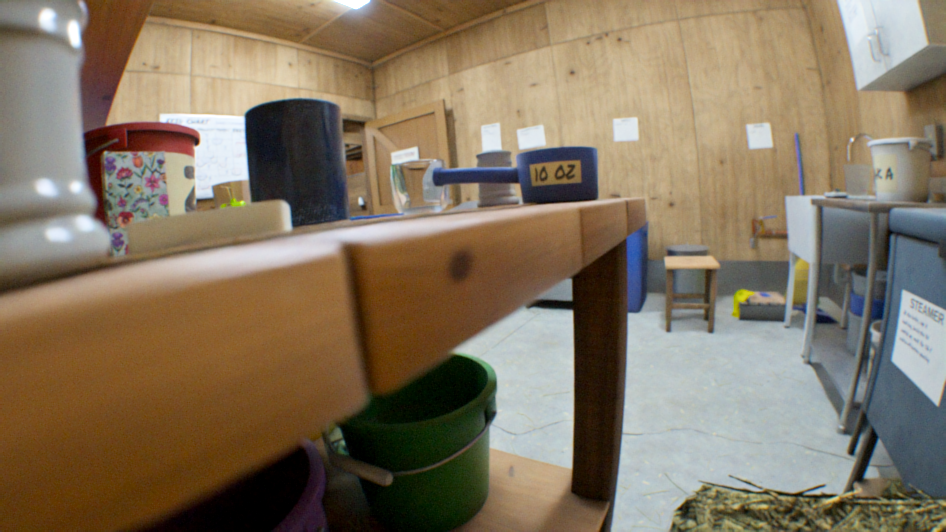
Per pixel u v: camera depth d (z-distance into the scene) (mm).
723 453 1048
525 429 1427
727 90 2486
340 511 484
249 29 3011
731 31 2337
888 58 790
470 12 3435
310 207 273
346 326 73
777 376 1430
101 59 328
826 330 1752
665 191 2958
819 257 1363
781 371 1462
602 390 440
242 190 512
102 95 424
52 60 51
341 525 454
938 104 738
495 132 3754
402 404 606
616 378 428
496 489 520
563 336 2419
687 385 1552
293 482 383
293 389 62
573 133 3315
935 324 372
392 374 84
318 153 273
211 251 102
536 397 1676
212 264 53
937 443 305
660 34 2675
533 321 2802
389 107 4483
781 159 2355
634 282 2654
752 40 2259
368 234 82
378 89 4533
